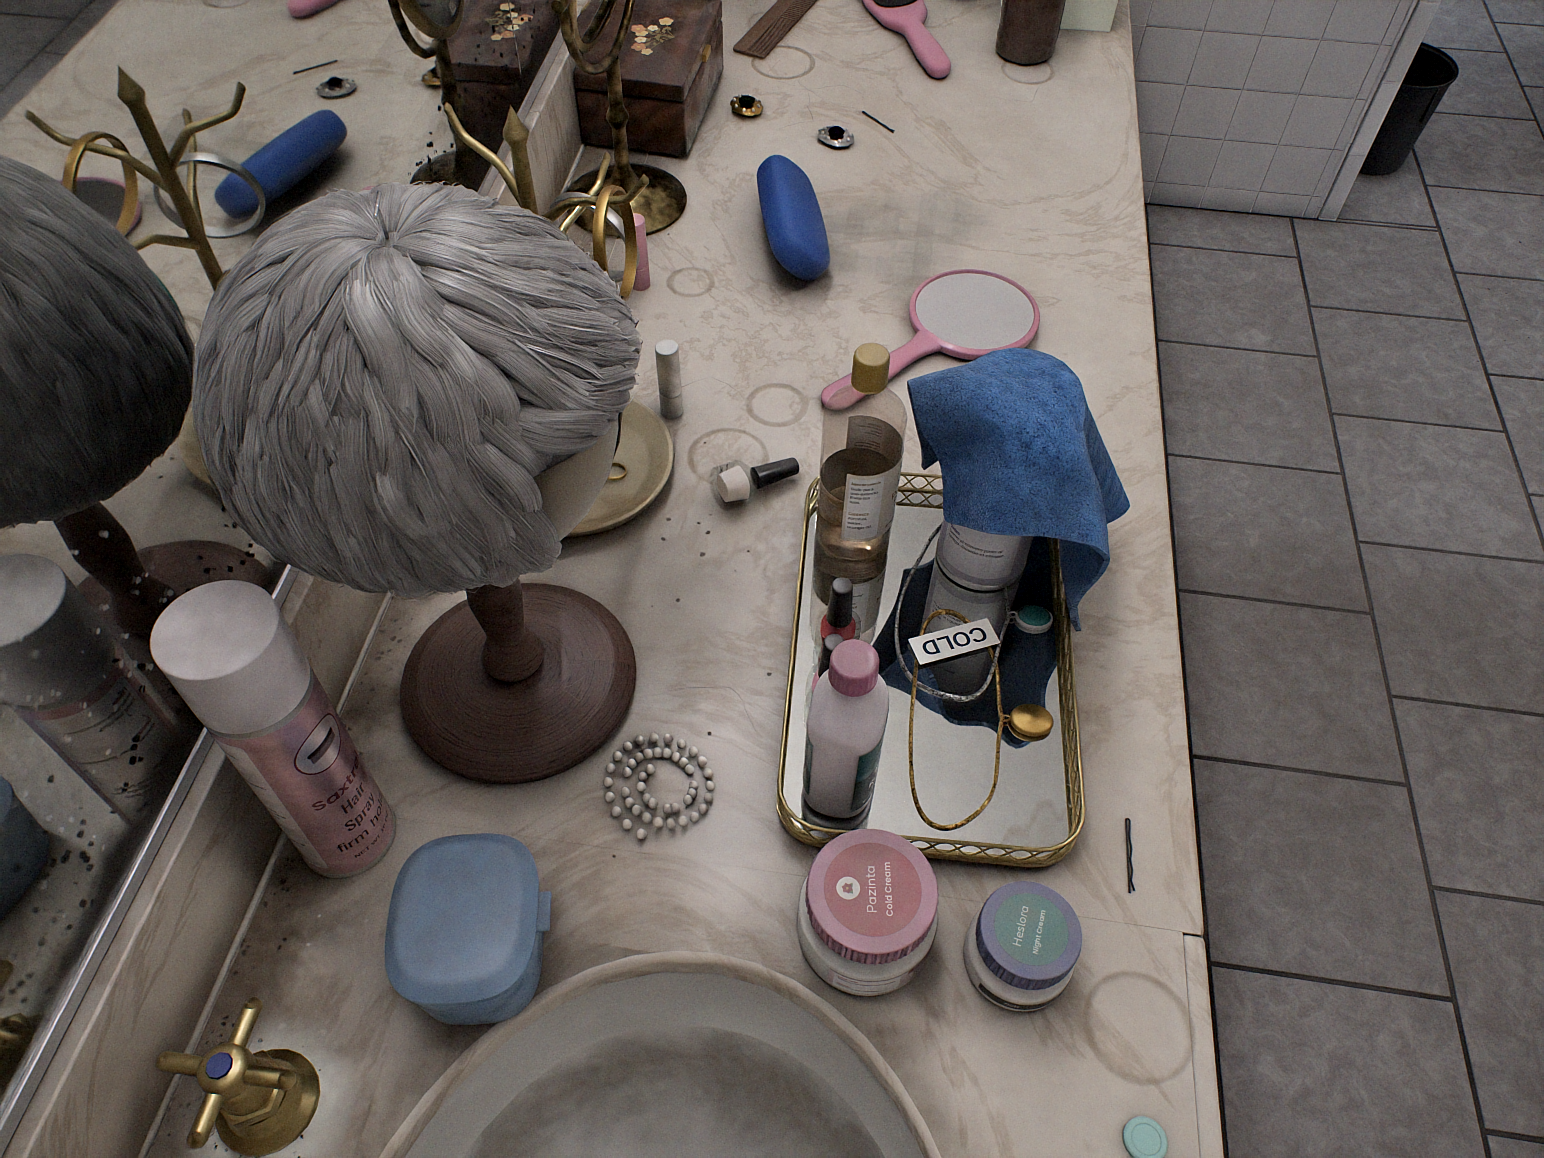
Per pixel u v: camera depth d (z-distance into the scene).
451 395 0.486
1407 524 1.997
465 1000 0.600
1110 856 0.720
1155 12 2.227
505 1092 0.703
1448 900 1.588
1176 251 2.447
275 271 0.492
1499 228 2.509
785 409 0.954
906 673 0.782
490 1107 0.698
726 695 0.786
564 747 0.743
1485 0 3.115
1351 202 2.561
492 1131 0.706
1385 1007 1.498
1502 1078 1.449
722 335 1.008
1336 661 1.822
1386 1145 1.400
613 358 0.532
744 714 0.777
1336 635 1.852
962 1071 0.642
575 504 0.581
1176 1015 0.662
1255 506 2.016
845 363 0.989
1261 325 2.307
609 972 0.675
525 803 0.735
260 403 0.493
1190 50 2.274
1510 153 2.682
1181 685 0.797
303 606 0.709
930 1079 0.639
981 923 0.642
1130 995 0.668
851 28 1.330
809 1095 0.733
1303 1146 1.397
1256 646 1.837
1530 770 1.711
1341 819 1.658
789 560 0.858
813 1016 0.690
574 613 0.802
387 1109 0.626
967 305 1.020
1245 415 2.153
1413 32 2.191
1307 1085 1.439
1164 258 2.432
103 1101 0.571
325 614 0.740
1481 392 2.199
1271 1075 1.445
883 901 0.634
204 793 0.628
